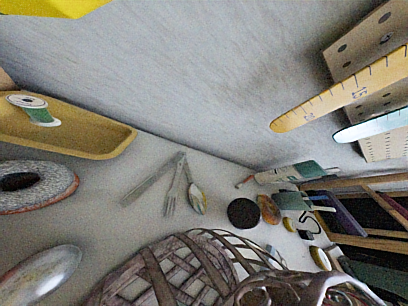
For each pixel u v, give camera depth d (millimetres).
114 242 126
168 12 105
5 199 85
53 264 81
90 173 151
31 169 102
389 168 419
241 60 136
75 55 138
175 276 138
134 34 119
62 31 119
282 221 342
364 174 489
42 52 136
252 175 388
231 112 209
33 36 123
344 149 311
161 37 120
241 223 202
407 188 691
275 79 154
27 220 104
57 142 149
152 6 102
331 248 384
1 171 92
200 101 190
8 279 71
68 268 86
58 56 139
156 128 258
